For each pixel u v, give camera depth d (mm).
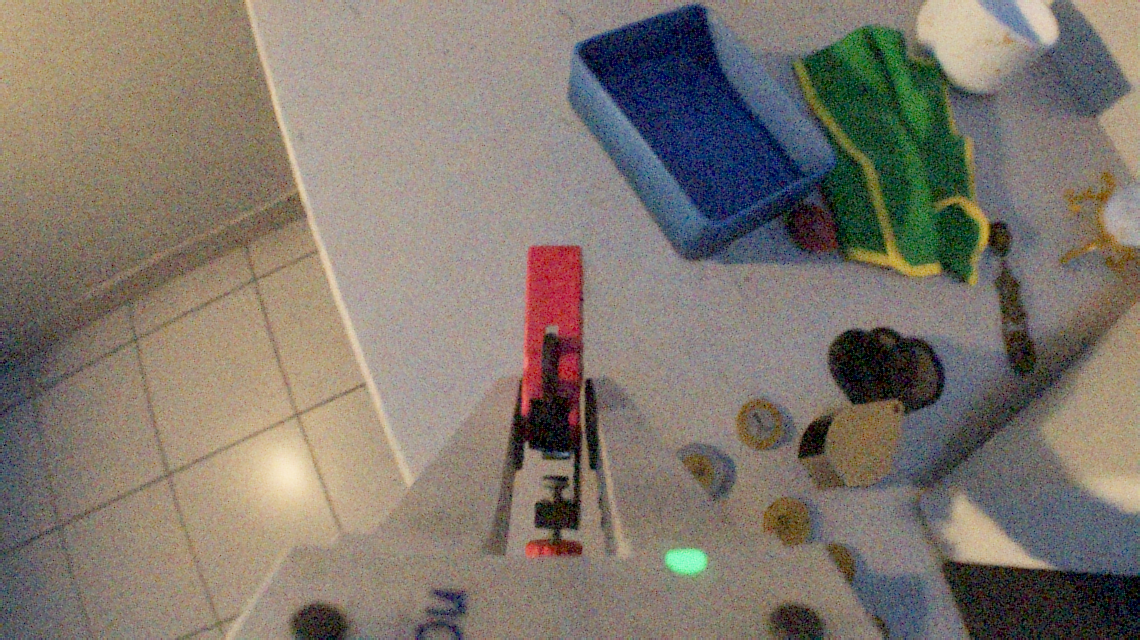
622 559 67
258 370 990
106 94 600
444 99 286
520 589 62
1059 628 162
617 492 108
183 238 950
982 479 201
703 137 286
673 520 98
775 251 273
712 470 238
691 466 238
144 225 859
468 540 87
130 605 845
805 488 240
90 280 893
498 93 289
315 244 1067
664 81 295
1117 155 327
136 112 655
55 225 732
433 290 255
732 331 259
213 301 1020
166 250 951
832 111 293
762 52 313
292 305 1029
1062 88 341
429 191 269
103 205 763
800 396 252
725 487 239
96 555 863
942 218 282
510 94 289
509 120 284
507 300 256
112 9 506
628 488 110
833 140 286
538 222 268
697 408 248
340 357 1008
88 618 827
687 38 291
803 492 240
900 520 238
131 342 984
